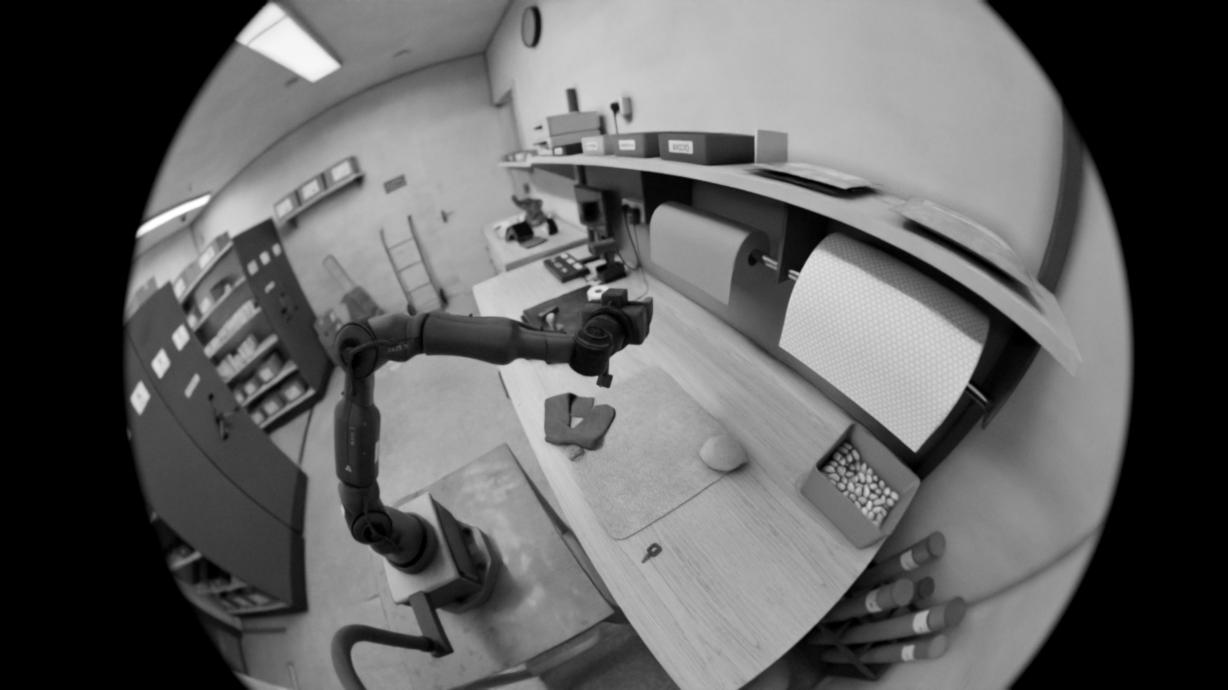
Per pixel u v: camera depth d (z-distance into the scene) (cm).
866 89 31.2
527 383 91.2
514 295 134.1
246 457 88.7
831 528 49.7
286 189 155.5
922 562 42.6
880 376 34.2
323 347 252.5
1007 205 18.5
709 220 64.9
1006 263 14.2
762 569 46.9
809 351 45.0
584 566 125.2
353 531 30.7
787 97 46.7
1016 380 18.2
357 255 252.4
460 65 197.2
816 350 43.6
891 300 32.0
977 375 33.6
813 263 41.2
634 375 89.2
